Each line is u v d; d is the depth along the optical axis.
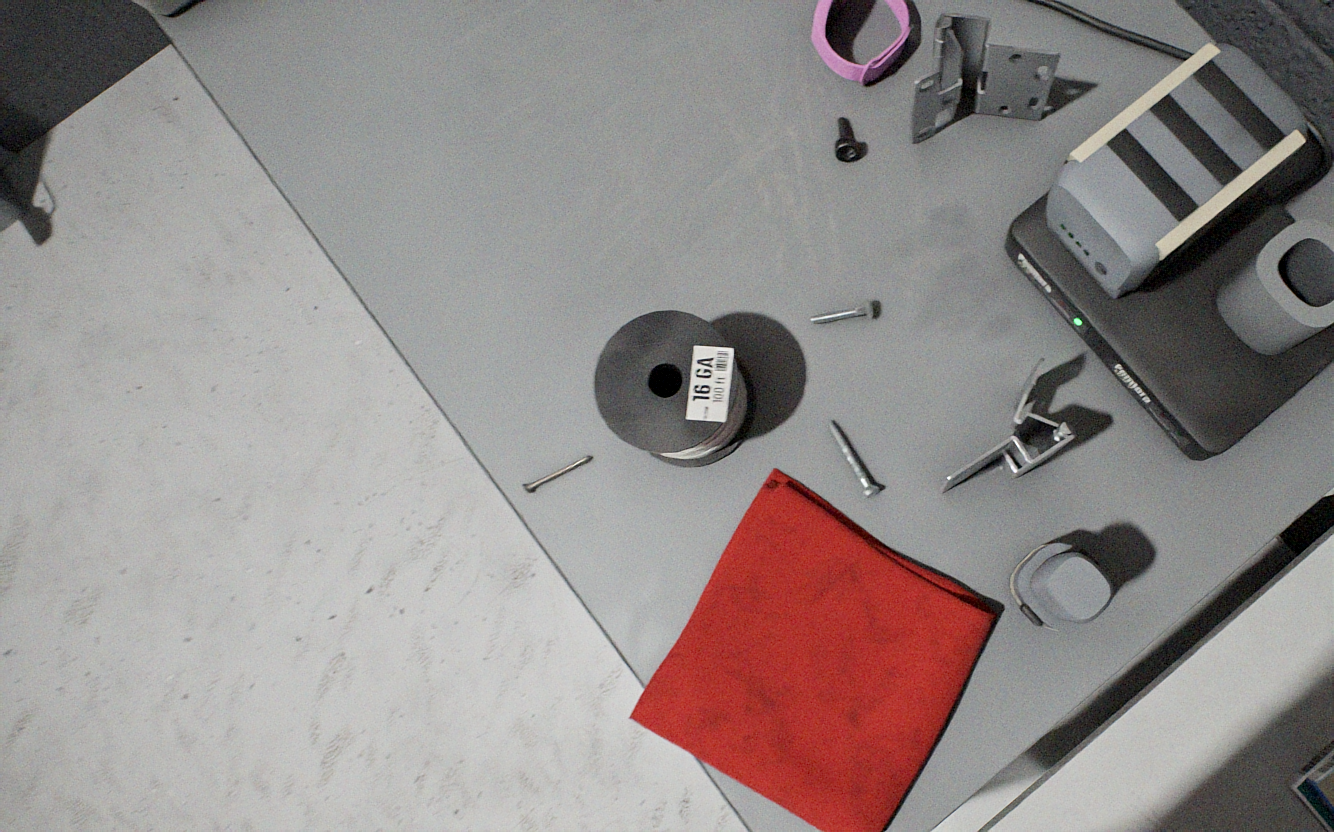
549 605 1.421
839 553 0.508
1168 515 0.513
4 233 1.566
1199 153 0.424
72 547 1.469
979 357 0.533
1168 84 0.434
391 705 1.405
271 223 1.548
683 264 0.550
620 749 1.380
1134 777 0.559
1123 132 0.428
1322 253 0.451
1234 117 0.427
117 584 1.455
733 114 0.565
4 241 1.563
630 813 1.364
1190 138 0.426
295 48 0.586
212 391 1.503
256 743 1.404
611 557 0.523
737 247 0.551
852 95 0.564
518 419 0.539
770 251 0.549
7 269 1.555
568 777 1.376
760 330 0.542
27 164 1.586
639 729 1.383
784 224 0.552
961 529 0.517
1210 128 0.427
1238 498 0.513
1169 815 0.554
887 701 0.493
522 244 0.557
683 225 0.555
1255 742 0.559
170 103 1.594
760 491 0.519
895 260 0.545
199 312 1.527
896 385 0.532
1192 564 0.508
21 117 1.547
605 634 0.517
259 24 0.590
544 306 0.550
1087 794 0.558
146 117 1.591
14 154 1.580
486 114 0.573
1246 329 0.482
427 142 0.571
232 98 0.582
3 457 1.499
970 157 0.554
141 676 1.429
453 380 0.544
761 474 0.527
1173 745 0.561
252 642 1.431
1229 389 0.489
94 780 1.405
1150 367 0.493
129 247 1.552
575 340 0.545
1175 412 0.489
